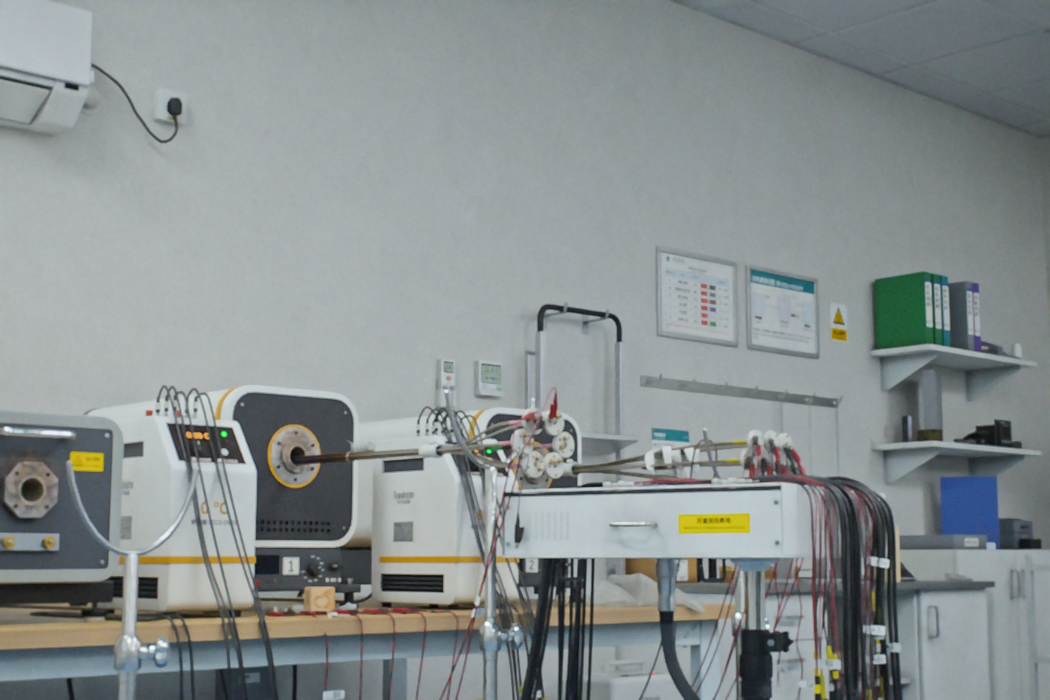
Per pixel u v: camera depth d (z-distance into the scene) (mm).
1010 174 7412
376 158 4703
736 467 5752
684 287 5639
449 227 4881
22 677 2379
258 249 4371
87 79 3820
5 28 3683
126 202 4095
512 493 2534
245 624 2603
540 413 2547
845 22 6006
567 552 2434
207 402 3137
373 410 4598
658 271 5539
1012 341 7265
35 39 3734
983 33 6133
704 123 5825
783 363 6017
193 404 2894
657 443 5457
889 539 2513
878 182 6609
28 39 3721
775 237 6062
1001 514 7039
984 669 5759
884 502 2540
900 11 5876
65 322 3940
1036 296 7469
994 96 6957
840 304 6318
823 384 6186
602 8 5489
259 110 4421
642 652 5115
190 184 4237
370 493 3814
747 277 5896
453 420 2650
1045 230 7584
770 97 6132
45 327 3900
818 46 6289
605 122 5440
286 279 4427
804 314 6134
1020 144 7510
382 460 3368
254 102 4412
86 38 3829
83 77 3813
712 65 5894
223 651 2629
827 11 5885
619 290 5403
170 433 2776
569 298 5225
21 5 3717
